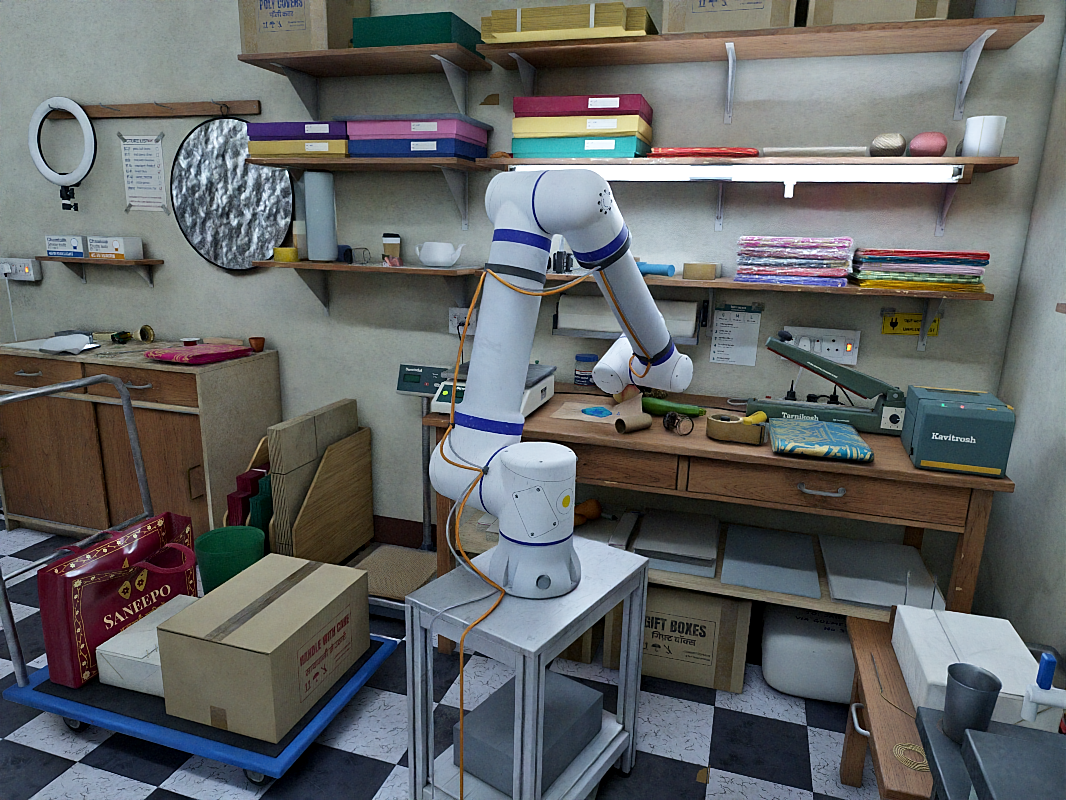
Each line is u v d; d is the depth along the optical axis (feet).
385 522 9.720
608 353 6.306
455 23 7.073
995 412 5.306
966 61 6.586
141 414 8.810
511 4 7.701
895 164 6.188
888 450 6.025
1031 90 6.498
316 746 5.982
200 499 8.831
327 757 5.861
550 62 7.464
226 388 8.730
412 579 8.212
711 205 7.547
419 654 4.714
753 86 7.174
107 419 9.000
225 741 5.392
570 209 4.636
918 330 7.214
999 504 6.764
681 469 6.141
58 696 5.853
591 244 4.830
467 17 7.873
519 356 5.012
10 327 11.020
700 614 6.737
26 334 10.952
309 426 8.298
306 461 8.282
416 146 7.407
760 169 6.294
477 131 7.780
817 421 6.533
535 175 4.860
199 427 8.578
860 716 5.547
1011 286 6.890
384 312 9.005
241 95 8.926
